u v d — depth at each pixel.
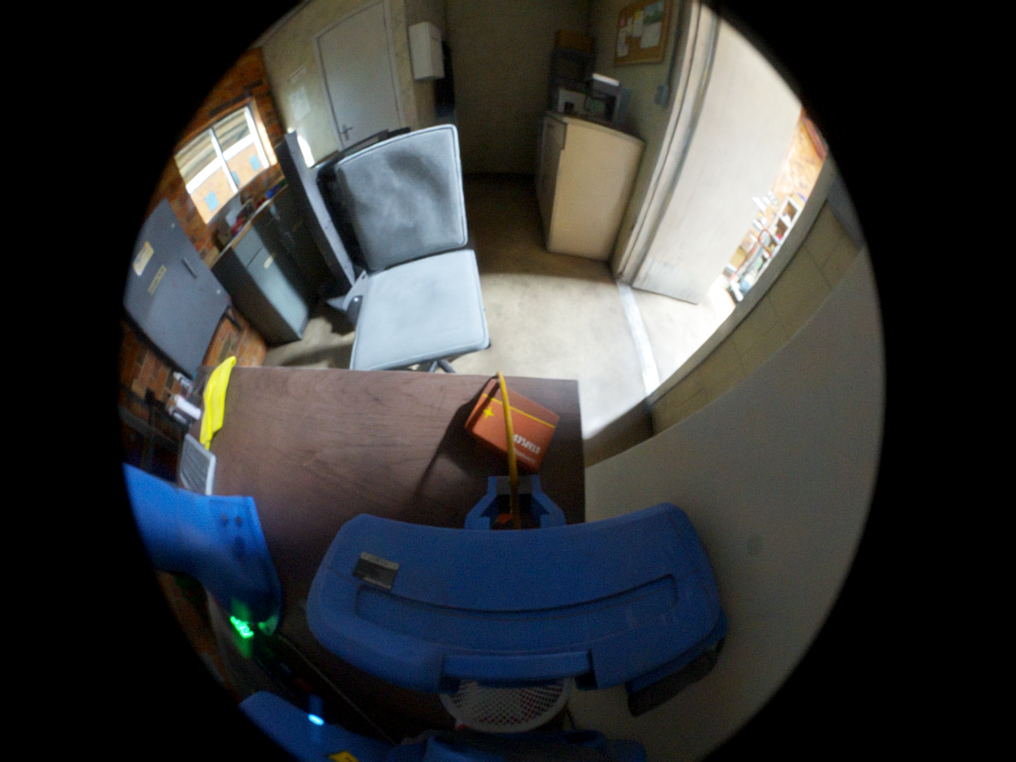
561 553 0.081
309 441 0.212
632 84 0.526
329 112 0.662
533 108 1.517
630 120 0.726
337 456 0.208
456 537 0.092
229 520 0.104
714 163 0.459
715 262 0.975
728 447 0.073
